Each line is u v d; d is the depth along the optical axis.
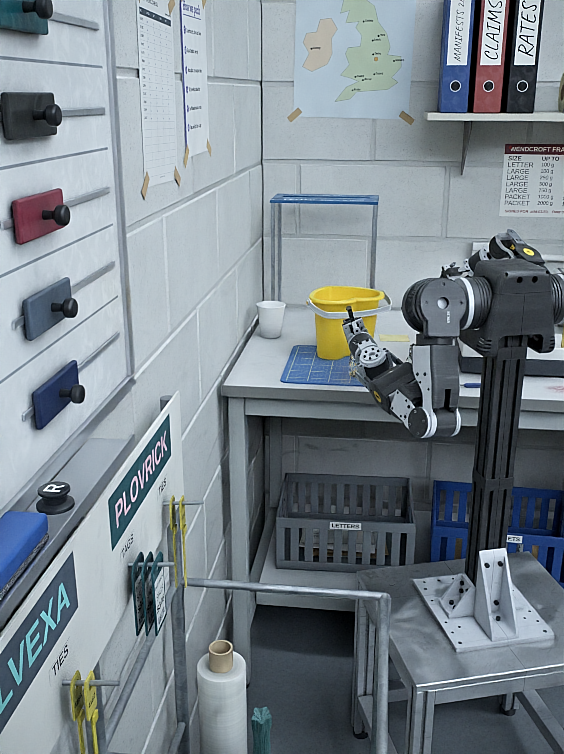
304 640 2.413
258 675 2.267
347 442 2.730
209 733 1.643
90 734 1.060
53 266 0.911
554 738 1.865
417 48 2.306
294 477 2.601
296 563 2.368
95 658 1.004
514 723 2.096
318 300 1.997
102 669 1.186
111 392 1.127
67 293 0.924
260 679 2.252
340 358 2.068
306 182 2.467
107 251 1.086
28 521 0.769
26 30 0.795
